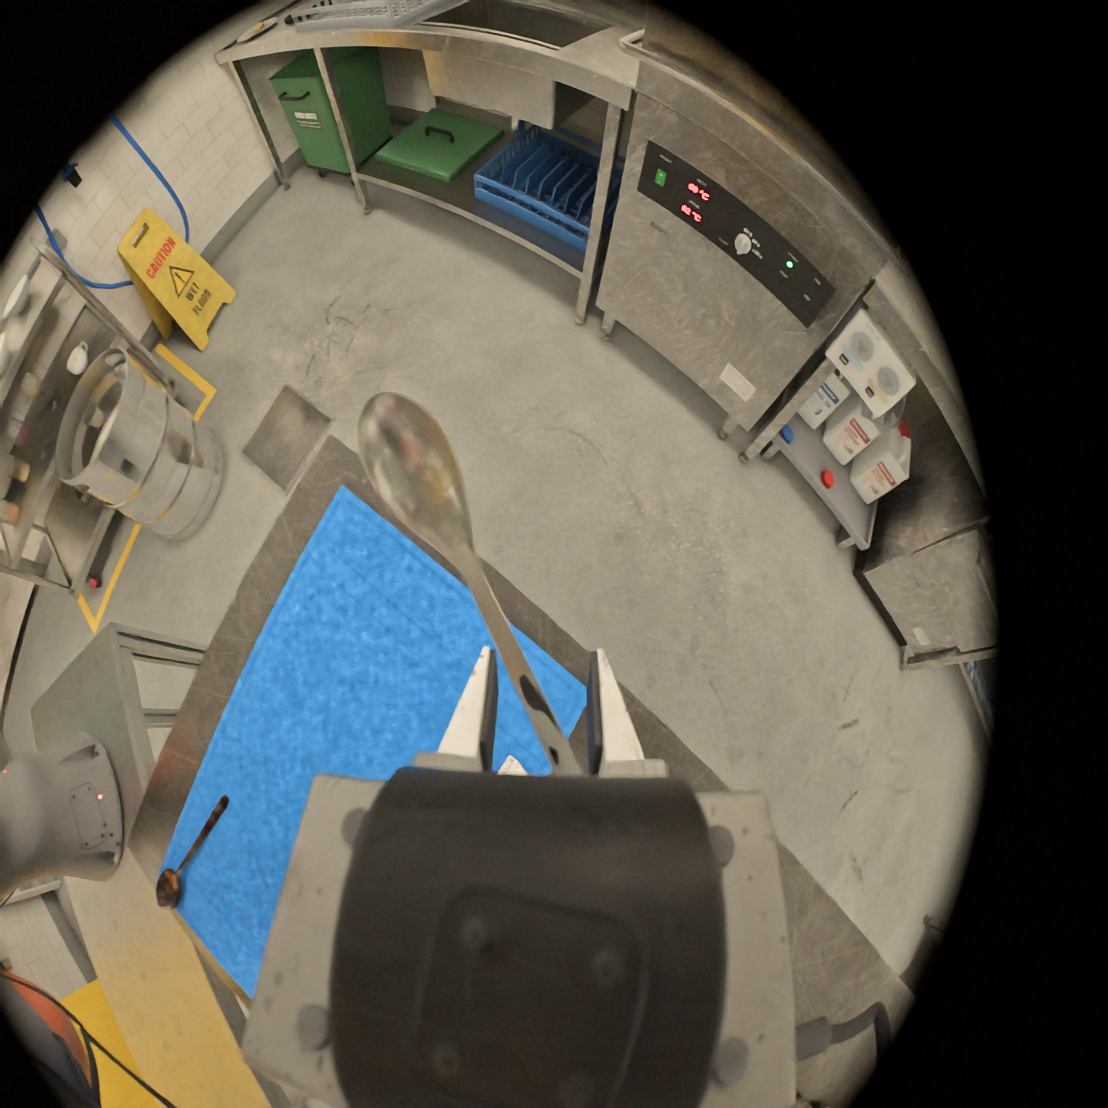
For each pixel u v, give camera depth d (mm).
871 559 1094
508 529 1376
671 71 428
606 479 1362
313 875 67
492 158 1193
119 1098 747
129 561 1533
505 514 1382
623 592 1320
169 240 1216
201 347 1592
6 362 728
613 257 1039
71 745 560
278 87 1100
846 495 1133
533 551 1361
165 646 798
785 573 1264
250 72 1065
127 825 589
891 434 887
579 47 615
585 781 56
